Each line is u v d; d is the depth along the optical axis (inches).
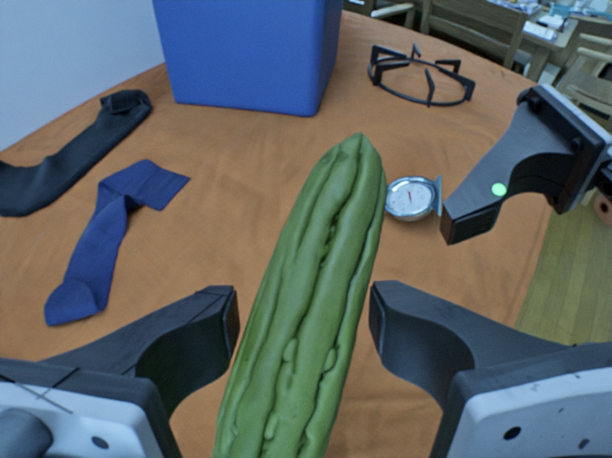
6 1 13.70
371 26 30.26
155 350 2.93
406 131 17.95
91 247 12.18
